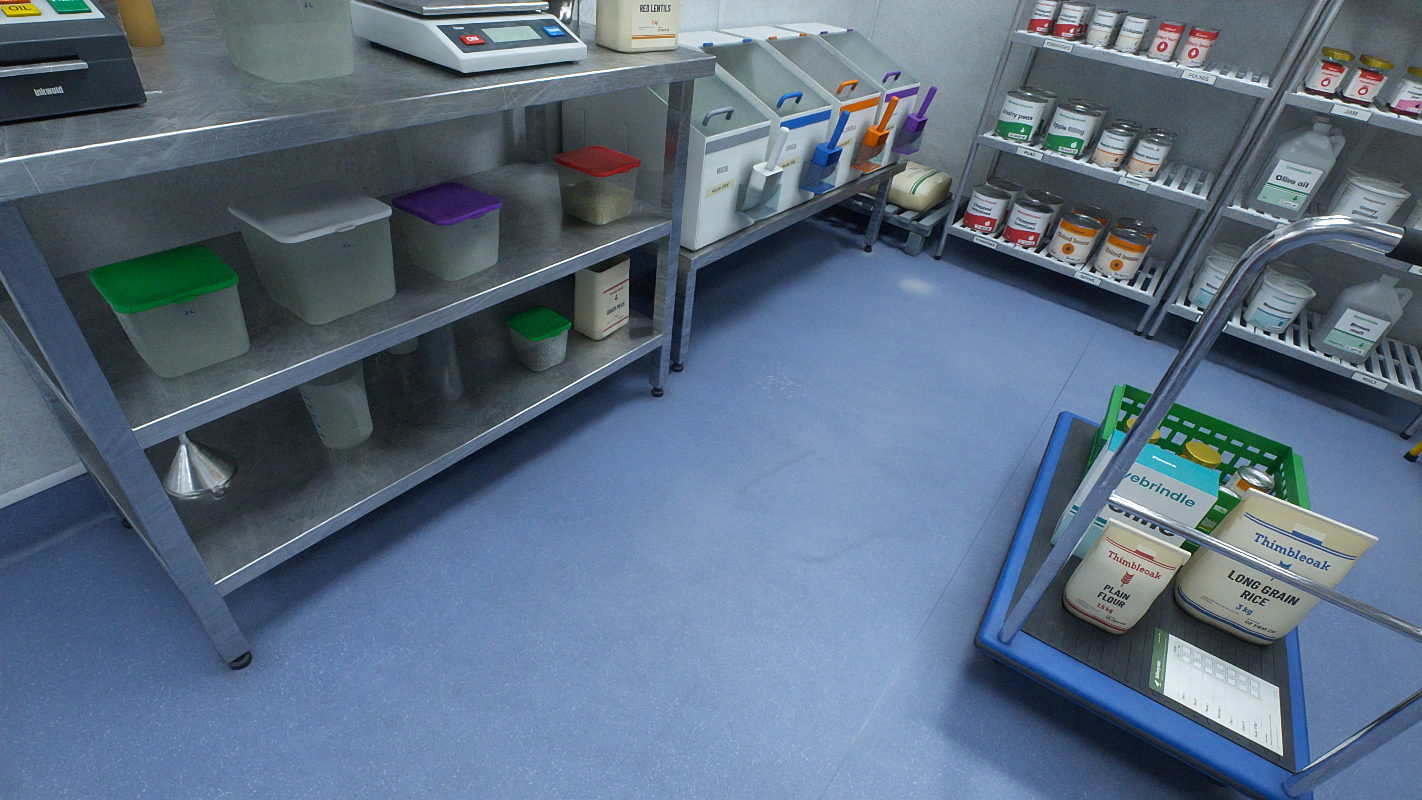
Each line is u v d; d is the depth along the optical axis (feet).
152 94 2.697
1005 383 7.204
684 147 4.942
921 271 9.289
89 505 4.418
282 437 4.330
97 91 2.421
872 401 6.656
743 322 7.613
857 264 9.231
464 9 3.538
